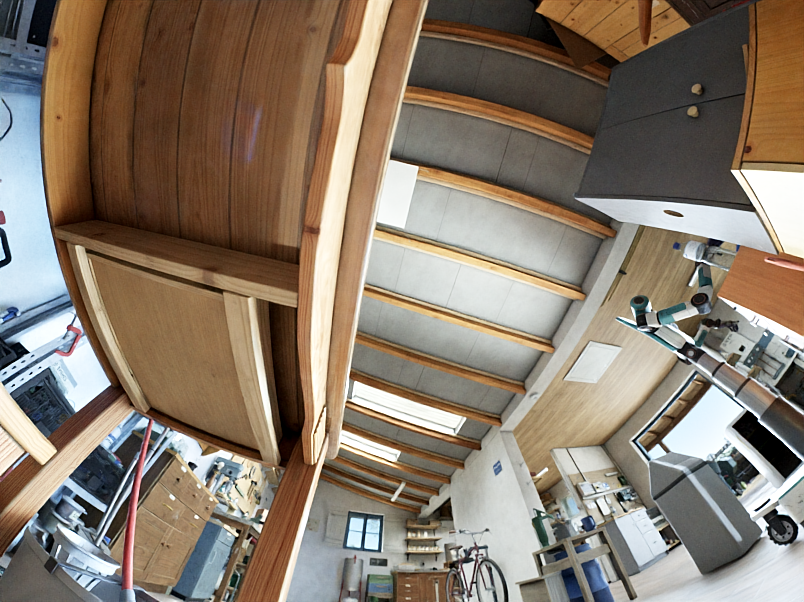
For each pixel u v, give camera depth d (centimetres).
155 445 72.2
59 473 16.1
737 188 27.8
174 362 32.9
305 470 40.4
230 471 183.5
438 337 253.7
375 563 329.6
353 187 28.2
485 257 207.1
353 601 226.6
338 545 346.1
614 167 72.6
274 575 21.5
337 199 24.1
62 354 40.3
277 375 42.6
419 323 252.4
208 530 118.7
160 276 25.3
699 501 57.2
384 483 417.7
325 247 24.2
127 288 26.6
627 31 81.2
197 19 16.6
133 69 18.0
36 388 33.1
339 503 435.4
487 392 267.8
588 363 263.4
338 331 37.6
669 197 49.4
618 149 70.1
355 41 15.2
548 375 227.5
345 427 347.5
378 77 22.5
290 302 24.8
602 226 164.3
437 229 211.0
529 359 238.6
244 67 20.9
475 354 251.3
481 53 145.0
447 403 284.0
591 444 367.9
